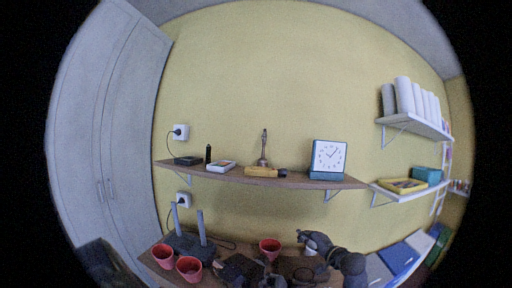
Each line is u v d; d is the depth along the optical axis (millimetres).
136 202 532
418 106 310
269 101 622
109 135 366
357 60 559
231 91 642
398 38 471
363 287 111
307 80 600
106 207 299
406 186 396
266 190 631
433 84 414
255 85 628
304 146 609
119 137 437
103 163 328
